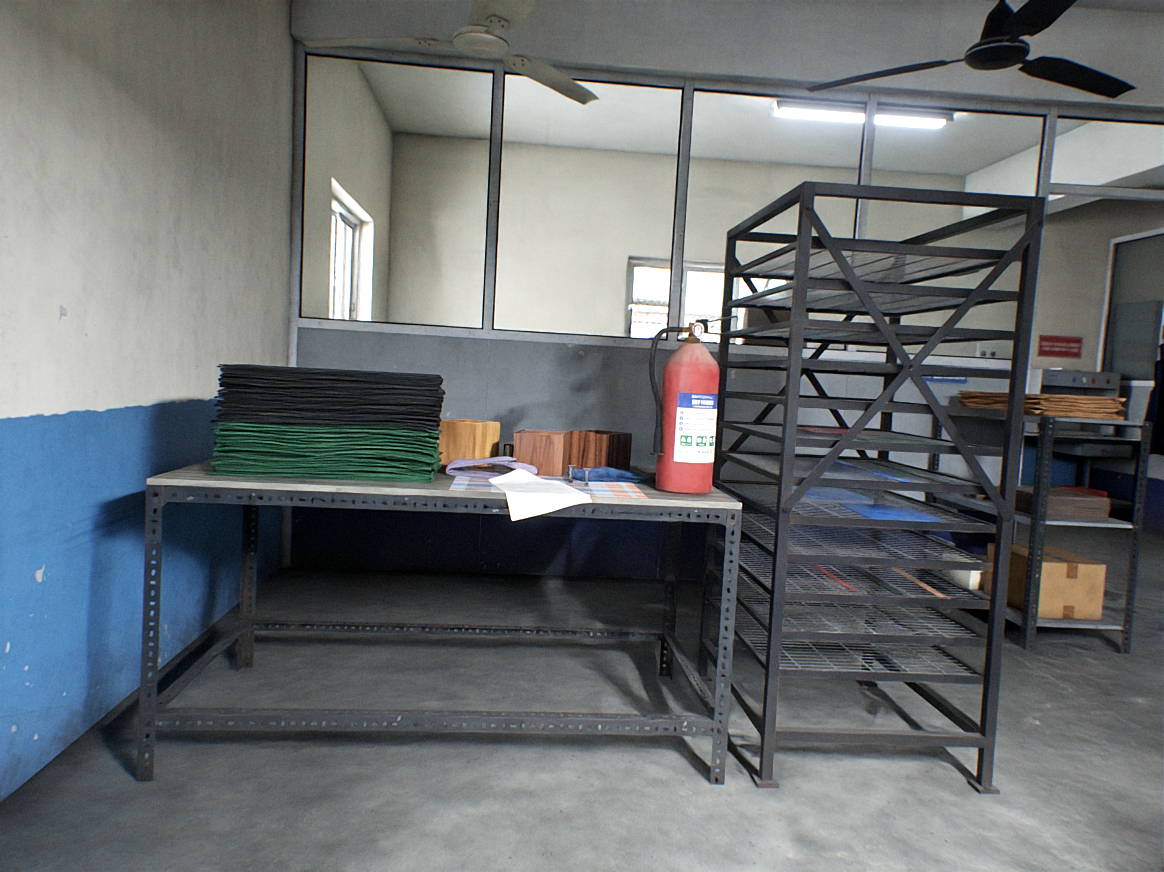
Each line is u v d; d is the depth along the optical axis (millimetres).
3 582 1979
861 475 2495
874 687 3096
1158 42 4449
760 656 2415
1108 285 7970
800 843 2024
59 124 2122
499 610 3786
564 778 2269
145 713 2142
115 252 2428
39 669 2153
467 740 2464
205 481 2114
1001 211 2385
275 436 2219
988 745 2343
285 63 4025
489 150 4302
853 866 1945
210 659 2536
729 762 2420
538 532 4450
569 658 3207
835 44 4308
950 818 2191
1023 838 2121
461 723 2215
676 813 2123
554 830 2014
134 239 2541
